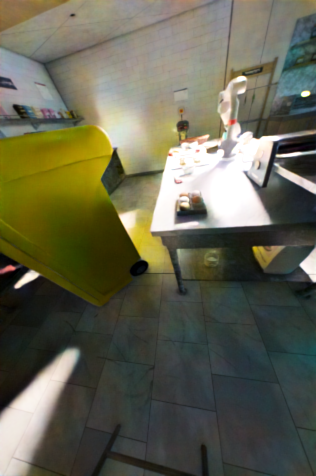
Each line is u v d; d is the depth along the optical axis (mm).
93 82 2824
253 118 3011
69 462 659
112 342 1005
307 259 1243
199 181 918
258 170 722
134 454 646
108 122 3303
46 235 696
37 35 1986
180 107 2987
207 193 764
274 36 2242
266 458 587
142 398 775
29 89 2399
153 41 2385
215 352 870
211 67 2539
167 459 623
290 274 956
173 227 577
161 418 712
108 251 1031
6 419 800
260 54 2384
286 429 630
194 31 2275
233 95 915
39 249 689
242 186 758
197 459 611
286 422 644
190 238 637
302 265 1209
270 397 705
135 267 1286
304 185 486
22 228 620
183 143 1951
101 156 696
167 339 964
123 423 720
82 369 916
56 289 1456
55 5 1480
